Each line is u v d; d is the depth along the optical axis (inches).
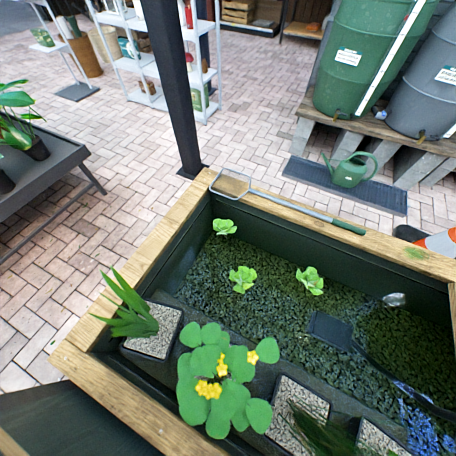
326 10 142.35
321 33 138.56
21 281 51.02
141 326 22.07
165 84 47.63
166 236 31.40
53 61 124.45
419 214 64.77
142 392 21.67
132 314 19.83
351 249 34.00
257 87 110.43
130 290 23.61
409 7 41.04
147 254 29.70
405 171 66.48
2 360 42.09
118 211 63.37
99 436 17.85
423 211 65.47
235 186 37.40
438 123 52.35
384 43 45.64
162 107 93.03
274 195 36.36
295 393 24.47
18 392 17.48
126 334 19.19
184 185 69.91
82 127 87.44
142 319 22.96
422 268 29.27
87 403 21.11
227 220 37.41
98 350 25.99
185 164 68.73
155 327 26.71
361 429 22.93
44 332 45.01
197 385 20.28
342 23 48.09
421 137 53.35
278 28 156.76
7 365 41.82
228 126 89.69
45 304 48.17
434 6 42.51
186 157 65.50
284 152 80.56
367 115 64.68
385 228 61.65
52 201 65.09
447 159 62.89
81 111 94.37
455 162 62.47
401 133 58.97
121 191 67.96
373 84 52.04
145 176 71.95
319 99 62.84
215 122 91.35
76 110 94.74
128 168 74.03
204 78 78.85
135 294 24.80
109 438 18.27
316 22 149.68
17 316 46.64
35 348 43.37
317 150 81.57
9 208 42.57
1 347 43.37
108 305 25.78
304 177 72.56
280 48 143.20
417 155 63.46
